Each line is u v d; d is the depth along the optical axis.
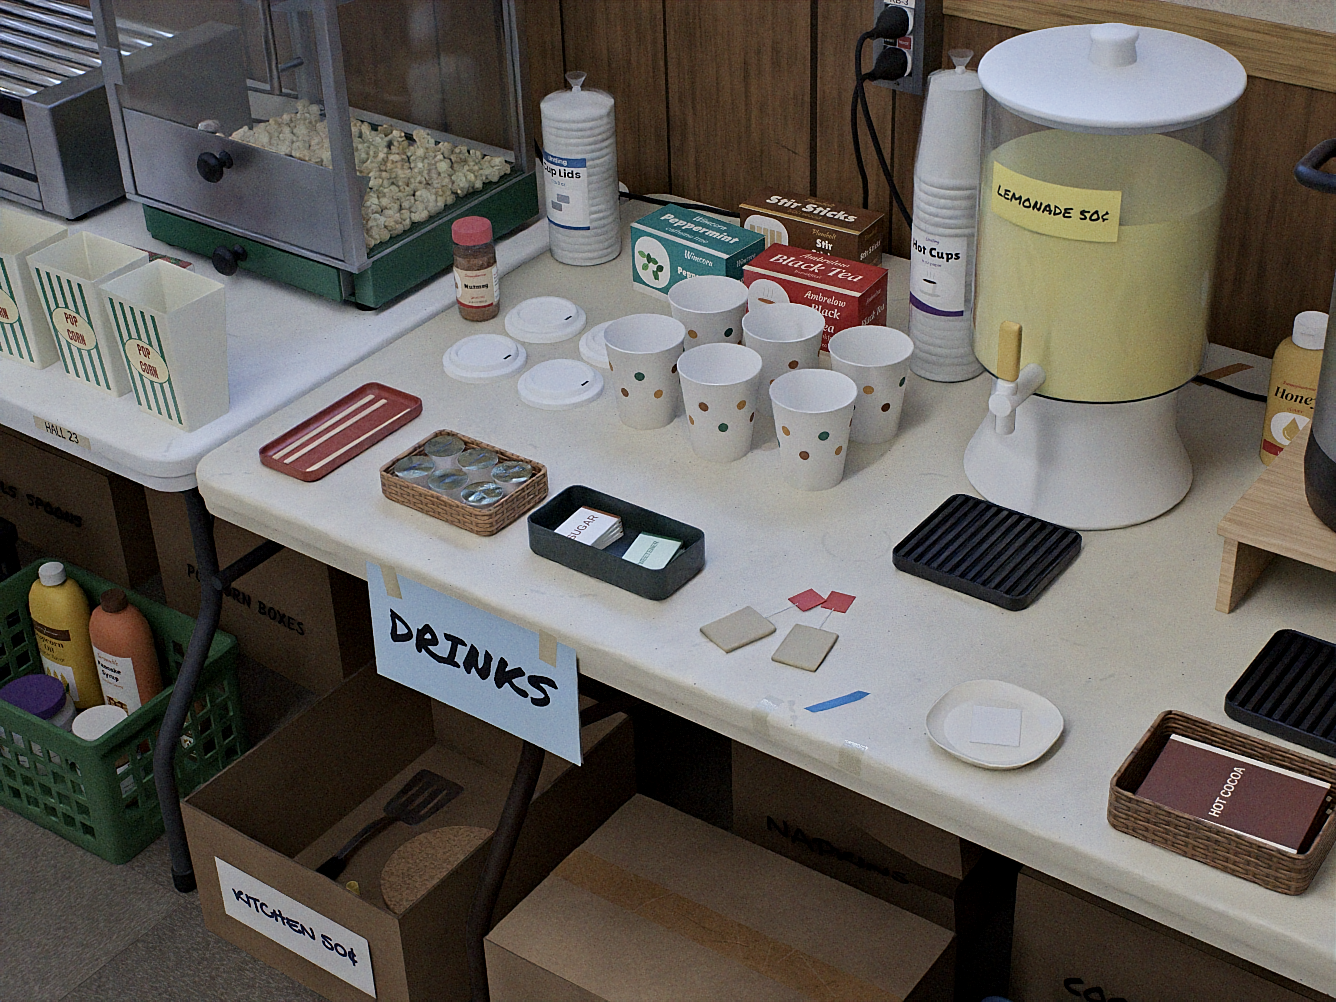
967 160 1.960
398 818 2.667
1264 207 2.054
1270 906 1.458
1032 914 2.259
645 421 2.024
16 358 2.188
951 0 2.154
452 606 1.835
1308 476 1.691
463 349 2.156
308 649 2.868
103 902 2.571
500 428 2.043
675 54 2.410
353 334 2.218
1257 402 2.033
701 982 2.075
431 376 2.135
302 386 2.131
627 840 2.254
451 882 2.307
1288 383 1.876
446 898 2.308
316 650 2.855
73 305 2.072
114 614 2.701
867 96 2.276
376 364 2.161
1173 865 1.496
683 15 2.377
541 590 1.810
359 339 2.208
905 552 1.812
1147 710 1.643
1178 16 2.012
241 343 2.210
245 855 2.380
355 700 2.625
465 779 2.735
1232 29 1.985
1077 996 2.274
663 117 2.465
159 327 1.984
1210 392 2.052
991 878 2.463
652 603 1.788
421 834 2.635
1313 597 1.761
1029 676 1.685
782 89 2.341
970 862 2.344
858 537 1.861
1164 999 2.198
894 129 2.275
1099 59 1.710
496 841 2.219
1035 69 1.719
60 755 2.569
